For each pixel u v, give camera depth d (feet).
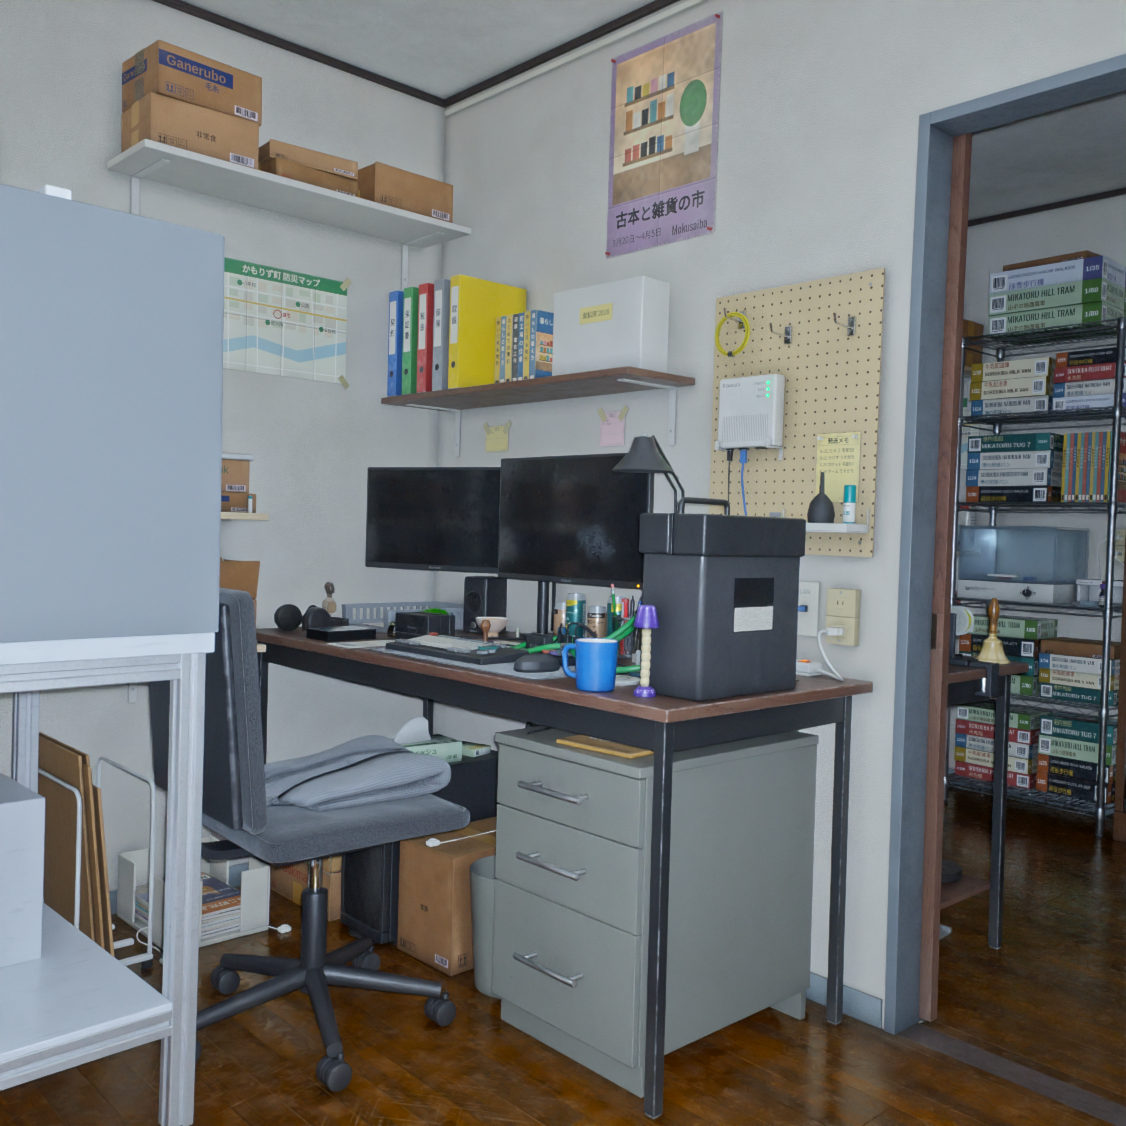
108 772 9.030
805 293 7.753
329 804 6.749
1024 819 13.060
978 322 14.613
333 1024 6.566
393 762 7.153
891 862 7.291
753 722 6.652
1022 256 14.183
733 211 8.316
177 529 5.605
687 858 6.564
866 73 7.474
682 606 6.310
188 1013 5.824
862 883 7.487
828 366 7.609
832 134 7.670
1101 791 12.344
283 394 9.959
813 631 7.744
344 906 8.866
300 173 9.183
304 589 10.190
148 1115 6.074
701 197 8.541
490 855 8.206
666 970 6.171
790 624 6.798
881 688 7.374
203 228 9.386
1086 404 12.727
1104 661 12.310
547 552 8.919
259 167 9.212
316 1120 6.052
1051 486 13.141
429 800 7.140
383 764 7.160
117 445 5.377
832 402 7.584
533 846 6.948
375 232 10.407
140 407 5.448
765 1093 6.475
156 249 5.473
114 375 5.354
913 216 7.208
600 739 6.873
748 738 7.245
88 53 8.702
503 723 10.367
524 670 7.213
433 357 9.856
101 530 5.341
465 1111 6.177
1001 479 13.489
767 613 6.626
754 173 8.170
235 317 9.609
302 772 7.271
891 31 7.337
